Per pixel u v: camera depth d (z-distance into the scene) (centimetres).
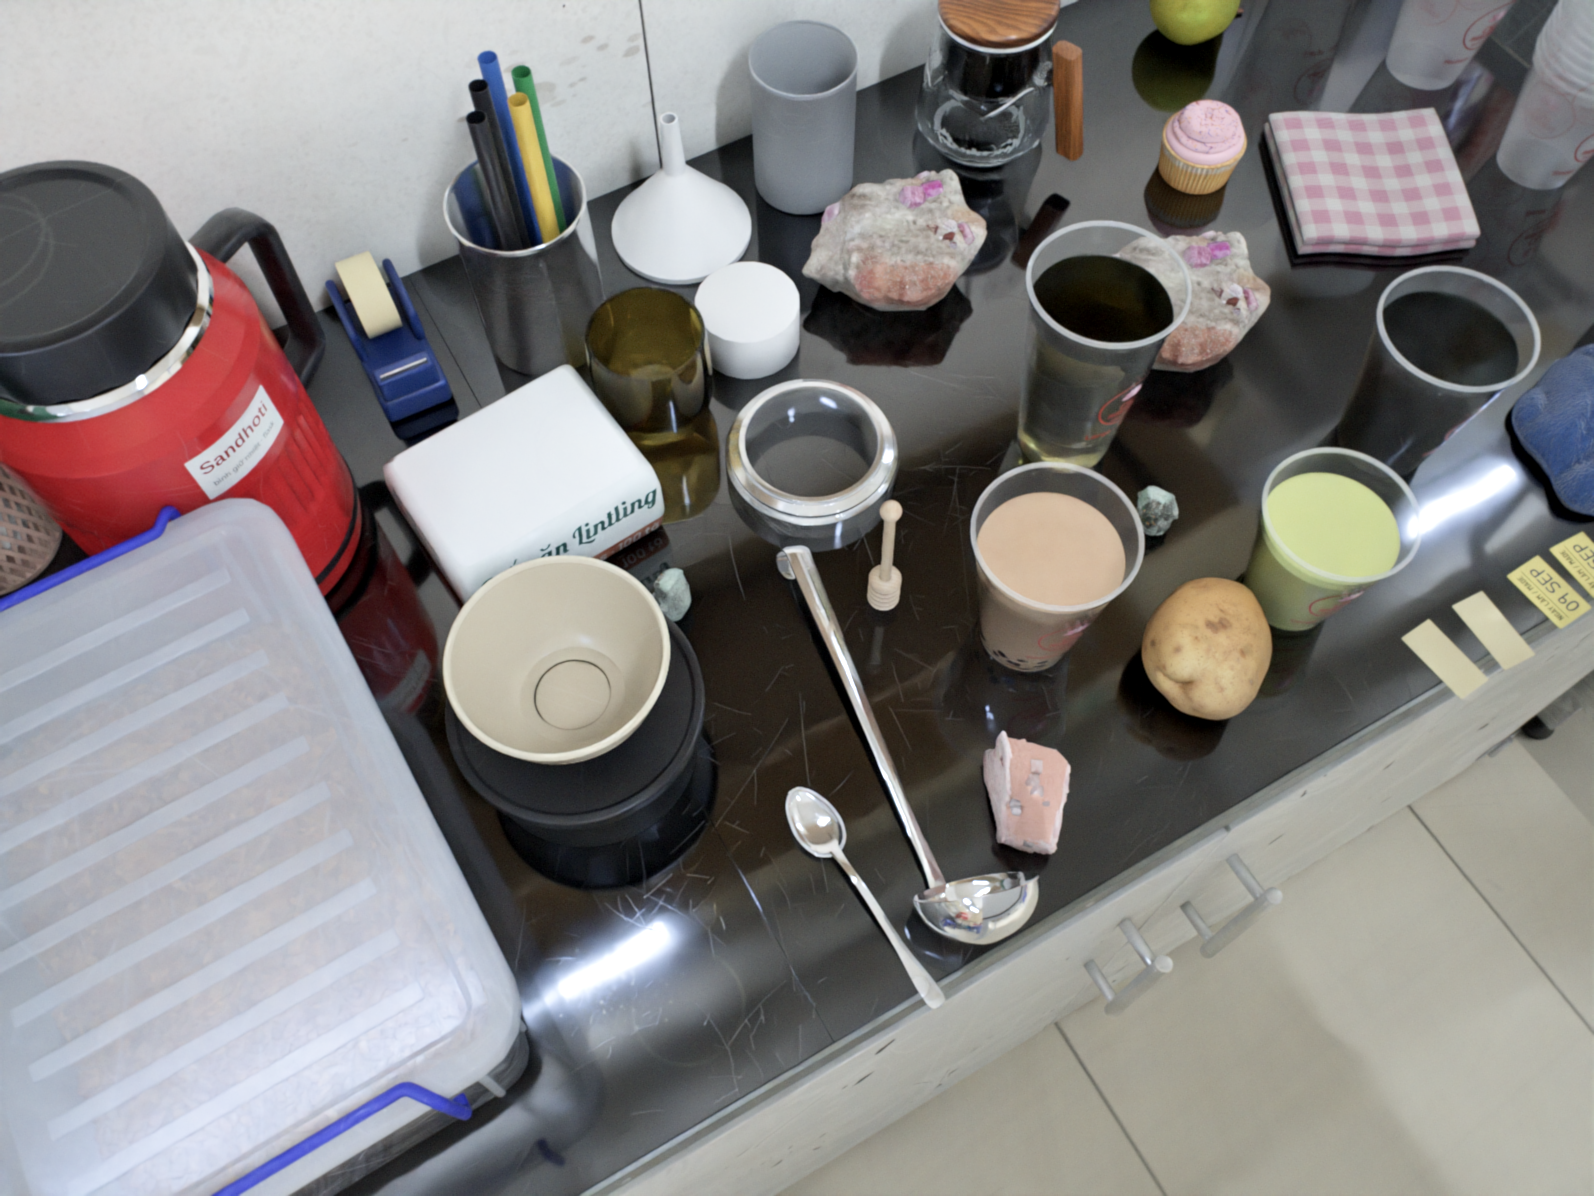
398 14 79.3
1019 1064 141.5
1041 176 100.0
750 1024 71.2
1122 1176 136.2
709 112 98.4
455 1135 68.7
